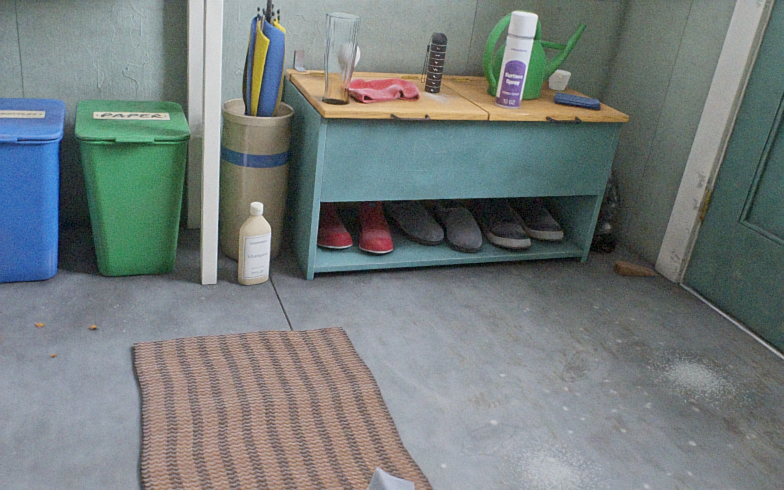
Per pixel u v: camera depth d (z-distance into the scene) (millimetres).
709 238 2002
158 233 1750
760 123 1830
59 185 1707
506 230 2089
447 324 1752
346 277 1909
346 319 1720
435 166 1849
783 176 1794
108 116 1702
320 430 1346
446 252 2030
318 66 2037
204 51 1555
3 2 1716
